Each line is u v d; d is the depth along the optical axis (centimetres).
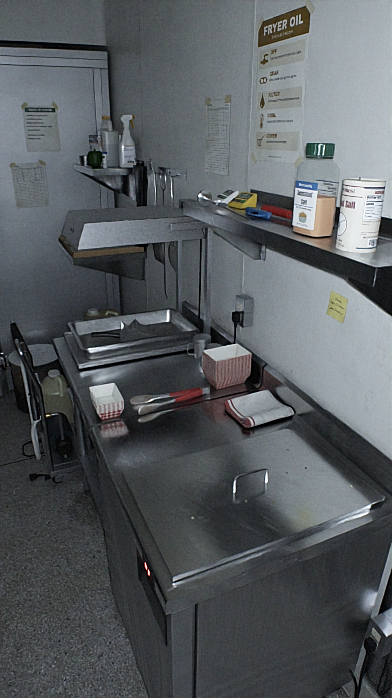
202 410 164.9
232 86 170.5
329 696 160.7
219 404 168.7
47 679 165.4
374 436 132.3
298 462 136.7
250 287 183.1
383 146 112.4
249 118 163.6
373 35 108.6
